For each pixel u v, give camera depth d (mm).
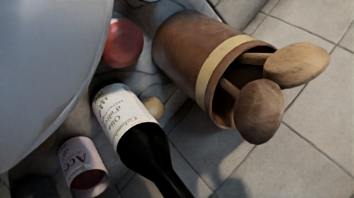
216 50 312
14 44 139
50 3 138
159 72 454
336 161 324
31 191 408
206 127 470
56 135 408
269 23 480
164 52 384
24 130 194
